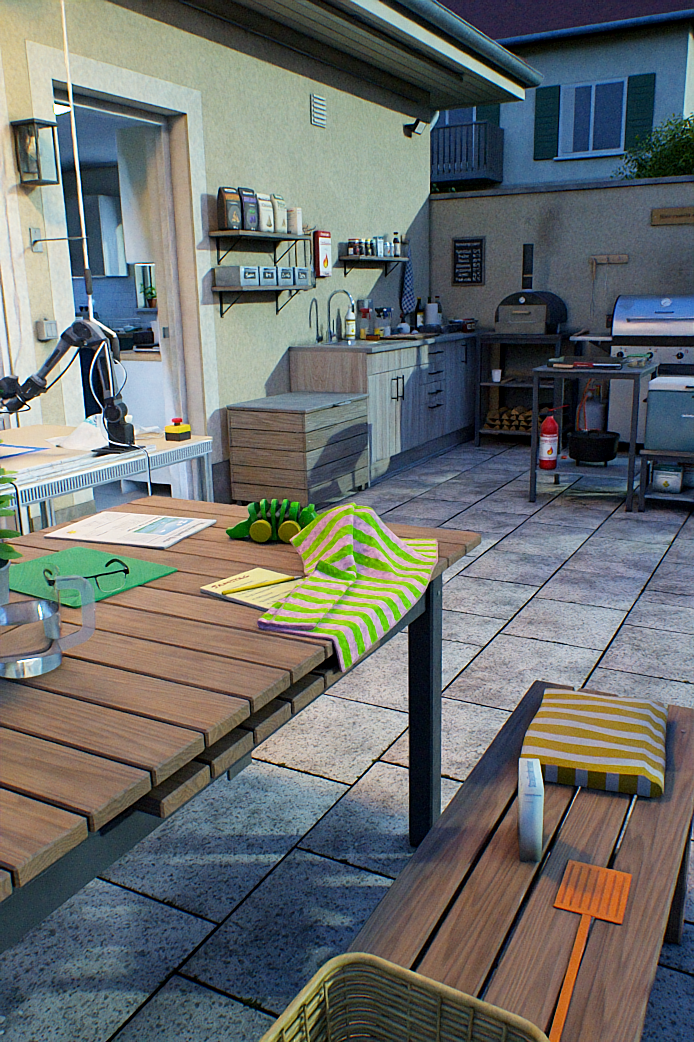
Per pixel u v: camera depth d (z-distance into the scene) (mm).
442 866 1279
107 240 8567
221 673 1254
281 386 5775
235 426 5170
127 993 1642
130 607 1531
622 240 6881
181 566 1749
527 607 3567
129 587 1620
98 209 8441
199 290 4924
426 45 5782
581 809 1410
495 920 1168
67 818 915
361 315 6656
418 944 1128
